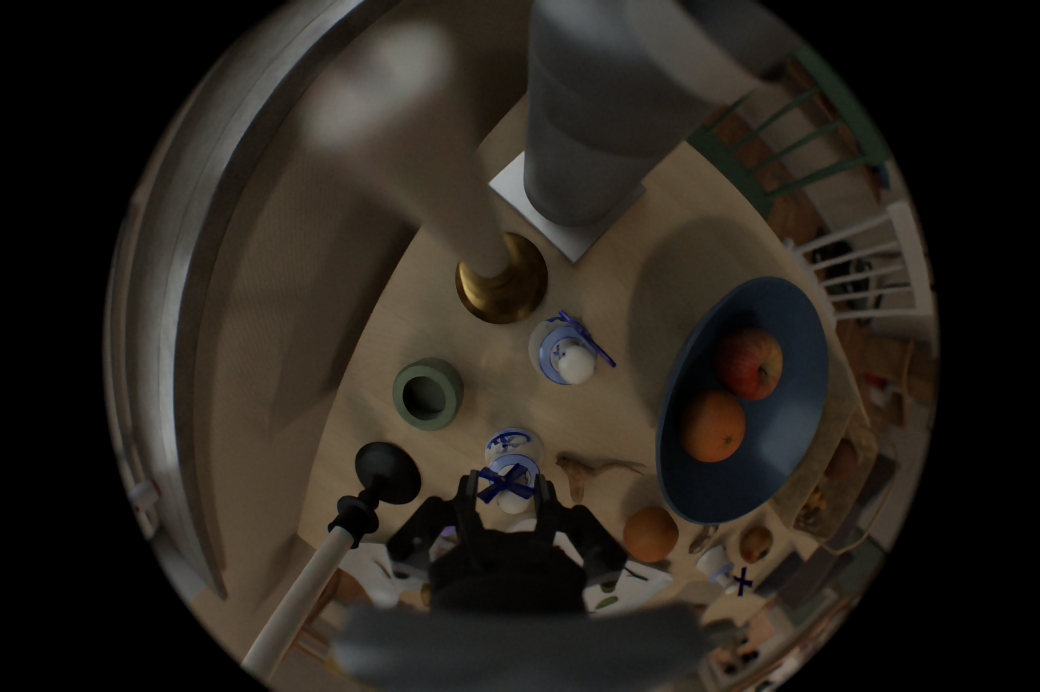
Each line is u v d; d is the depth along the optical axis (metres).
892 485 0.120
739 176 0.508
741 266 0.270
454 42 0.240
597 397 0.291
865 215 0.606
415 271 0.269
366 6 0.085
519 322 0.279
